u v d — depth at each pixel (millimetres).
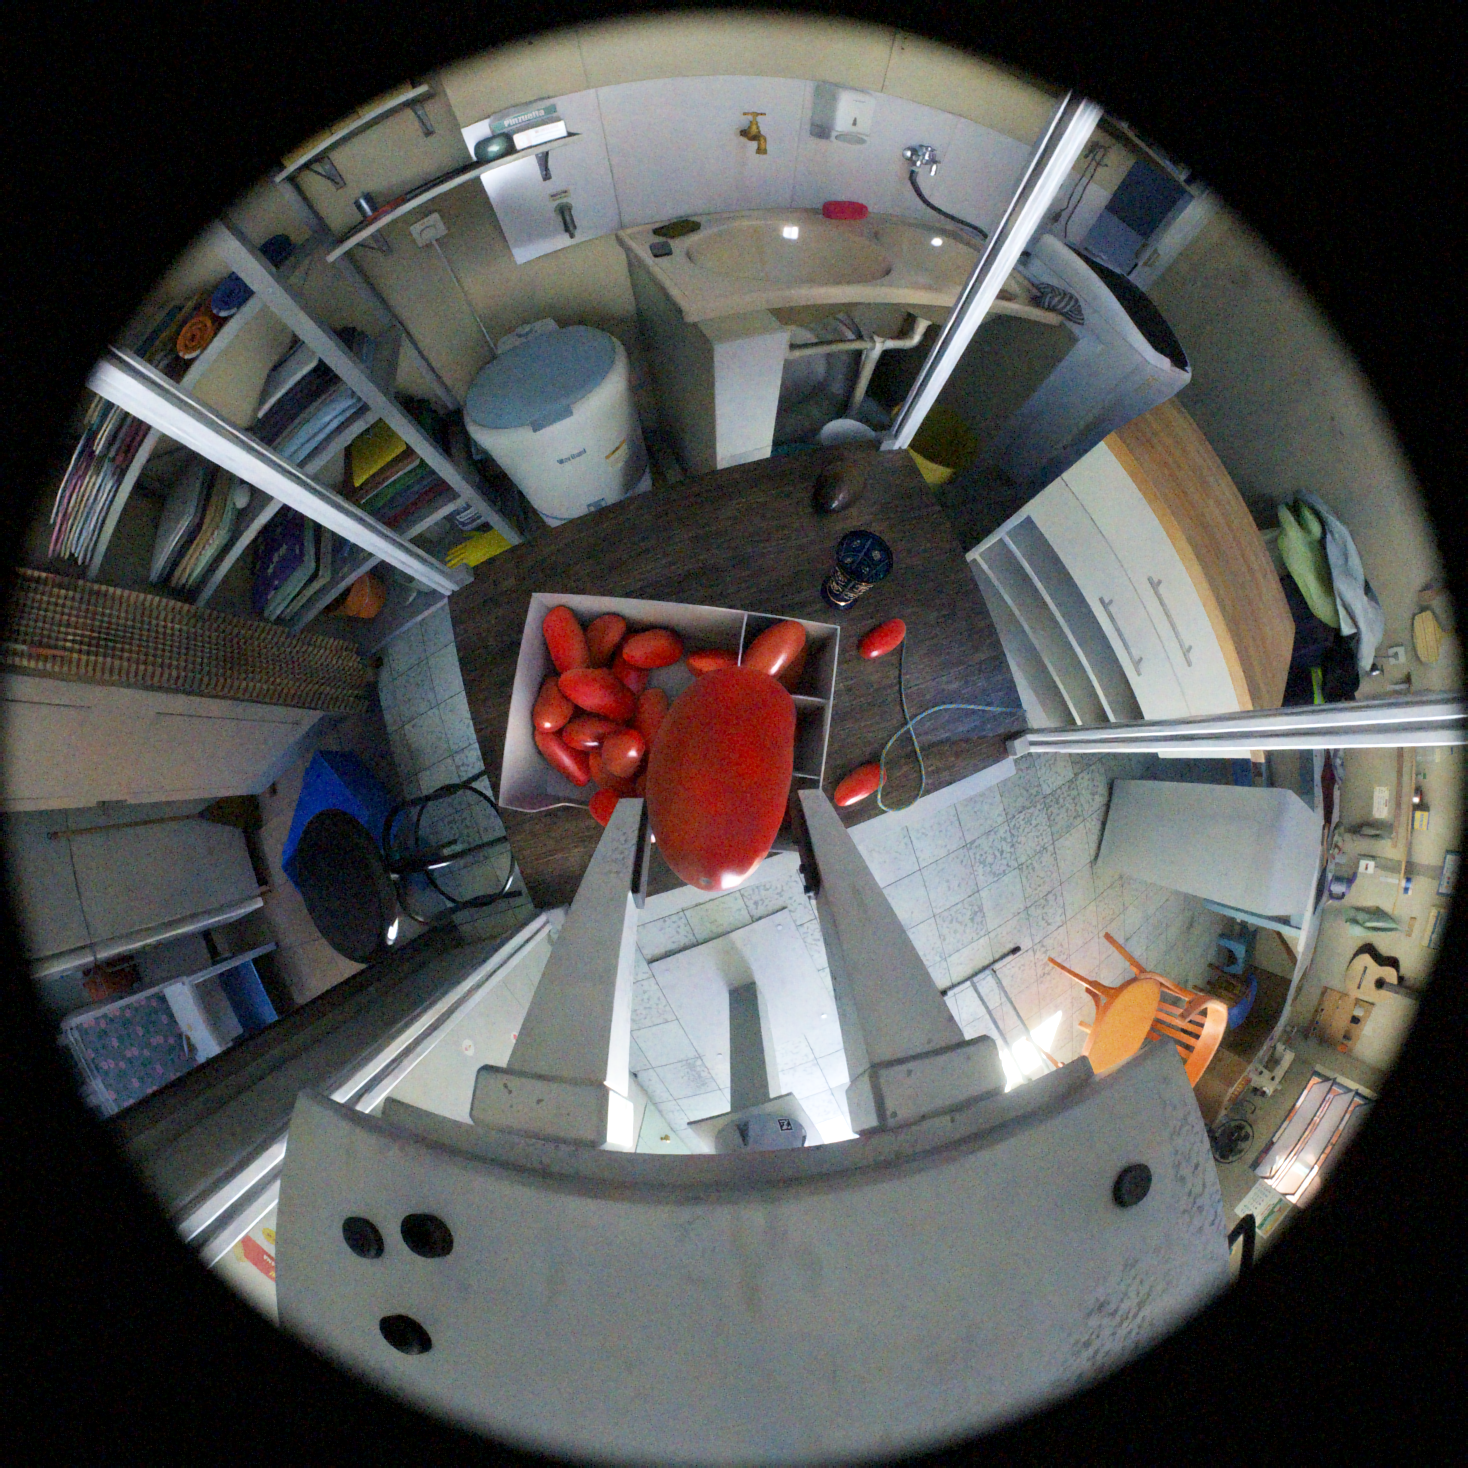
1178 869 860
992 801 1327
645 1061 1302
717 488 599
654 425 1320
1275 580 413
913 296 482
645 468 1068
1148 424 412
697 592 595
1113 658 893
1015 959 1317
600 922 81
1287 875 451
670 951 1311
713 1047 1291
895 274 480
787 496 599
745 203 450
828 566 597
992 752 594
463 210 243
